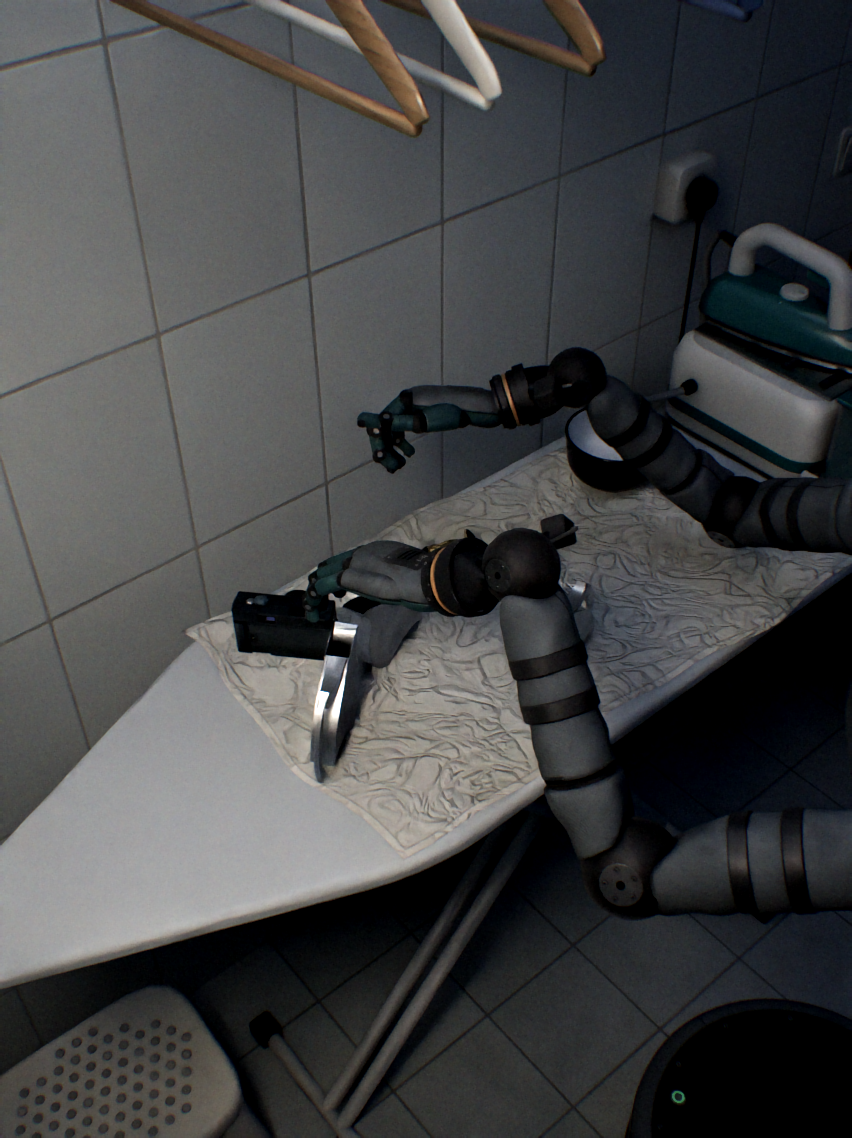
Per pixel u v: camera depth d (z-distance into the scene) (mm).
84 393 1267
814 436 1551
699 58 1620
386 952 2083
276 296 1365
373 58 719
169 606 1515
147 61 1120
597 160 1595
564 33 1439
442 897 2162
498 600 991
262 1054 1952
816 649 2601
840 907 879
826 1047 1718
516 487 1571
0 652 1377
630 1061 1934
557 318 1716
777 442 1586
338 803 1203
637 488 1566
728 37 1636
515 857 1720
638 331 1863
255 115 1225
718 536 1356
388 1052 1802
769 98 1767
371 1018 1994
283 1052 1924
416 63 791
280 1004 2015
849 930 2101
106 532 1386
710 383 1633
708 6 884
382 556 1046
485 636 1371
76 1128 1649
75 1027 1759
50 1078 1701
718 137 1737
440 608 1001
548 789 966
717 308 1647
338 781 1221
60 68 1072
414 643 1364
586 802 936
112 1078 1700
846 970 2045
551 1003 2009
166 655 1559
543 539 945
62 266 1174
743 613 1392
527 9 1383
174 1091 1685
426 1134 1854
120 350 1268
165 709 1298
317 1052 1953
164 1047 1732
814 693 2508
